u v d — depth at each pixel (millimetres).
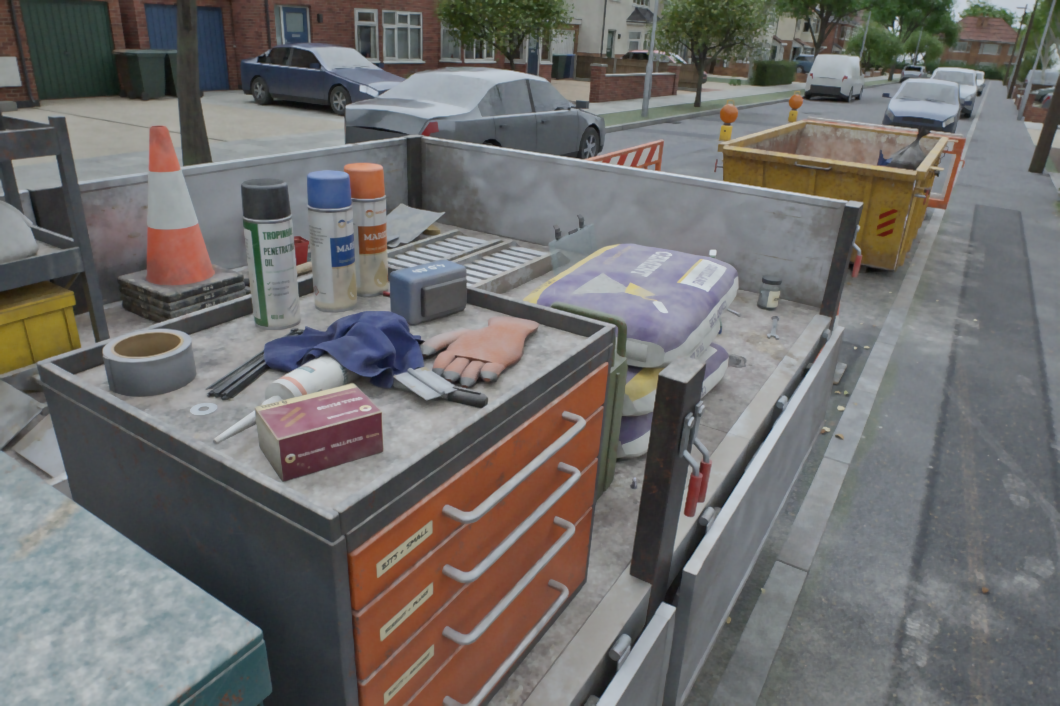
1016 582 2681
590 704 1085
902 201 5694
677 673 1433
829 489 3197
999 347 4907
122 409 756
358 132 8357
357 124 8336
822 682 2213
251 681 556
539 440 917
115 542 634
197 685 508
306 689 740
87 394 791
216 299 2281
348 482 701
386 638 727
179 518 767
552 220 3164
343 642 671
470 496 800
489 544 873
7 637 529
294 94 15560
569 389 966
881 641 2380
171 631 545
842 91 28751
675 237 2880
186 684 503
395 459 742
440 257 2858
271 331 1029
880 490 3215
